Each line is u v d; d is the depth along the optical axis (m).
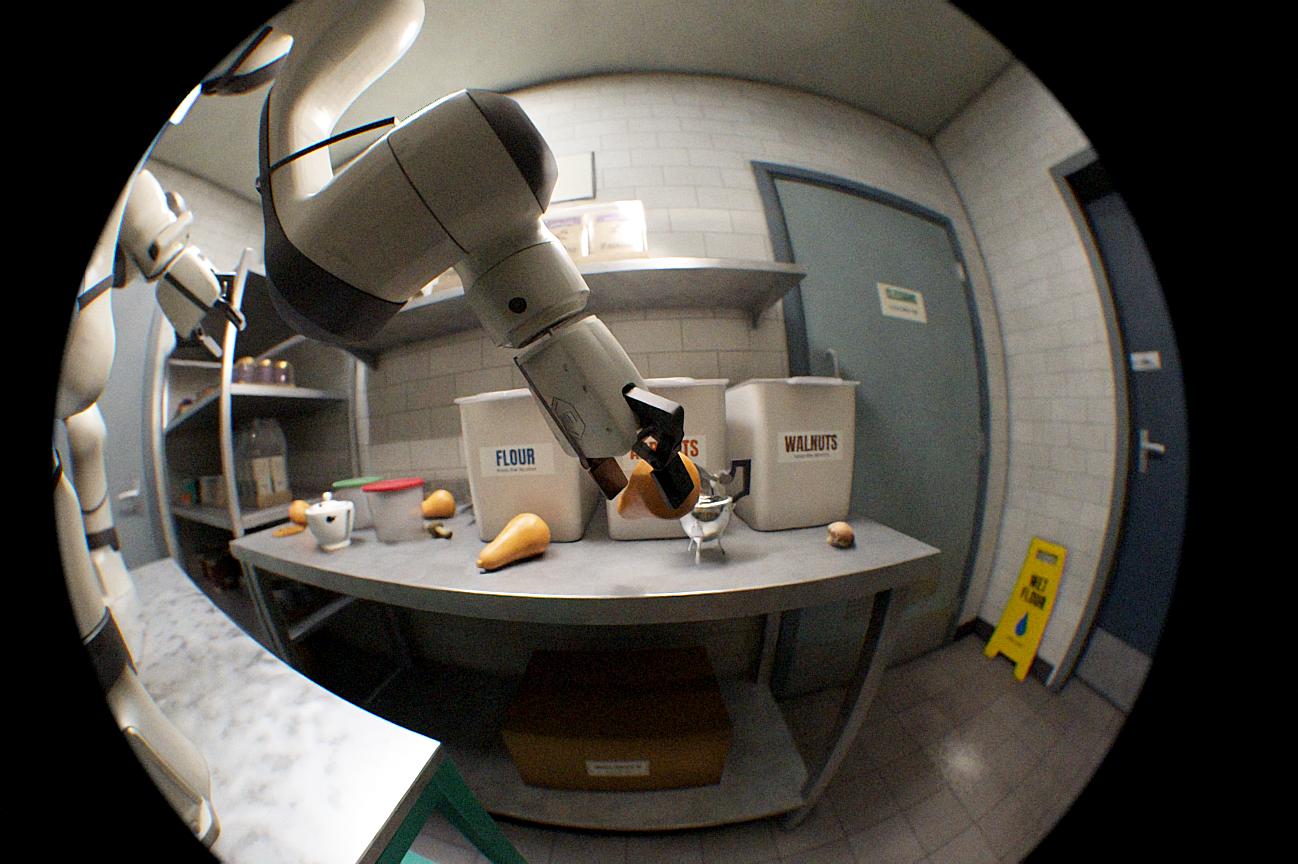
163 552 0.436
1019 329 0.645
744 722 0.747
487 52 0.525
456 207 0.114
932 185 0.705
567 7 0.363
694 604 0.341
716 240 0.837
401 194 0.095
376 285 0.124
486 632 1.014
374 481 0.627
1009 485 0.813
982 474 0.838
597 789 0.548
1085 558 0.329
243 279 0.396
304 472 1.006
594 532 0.586
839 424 0.481
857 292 0.824
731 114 0.759
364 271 0.113
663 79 0.746
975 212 0.639
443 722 0.741
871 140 0.710
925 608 0.918
